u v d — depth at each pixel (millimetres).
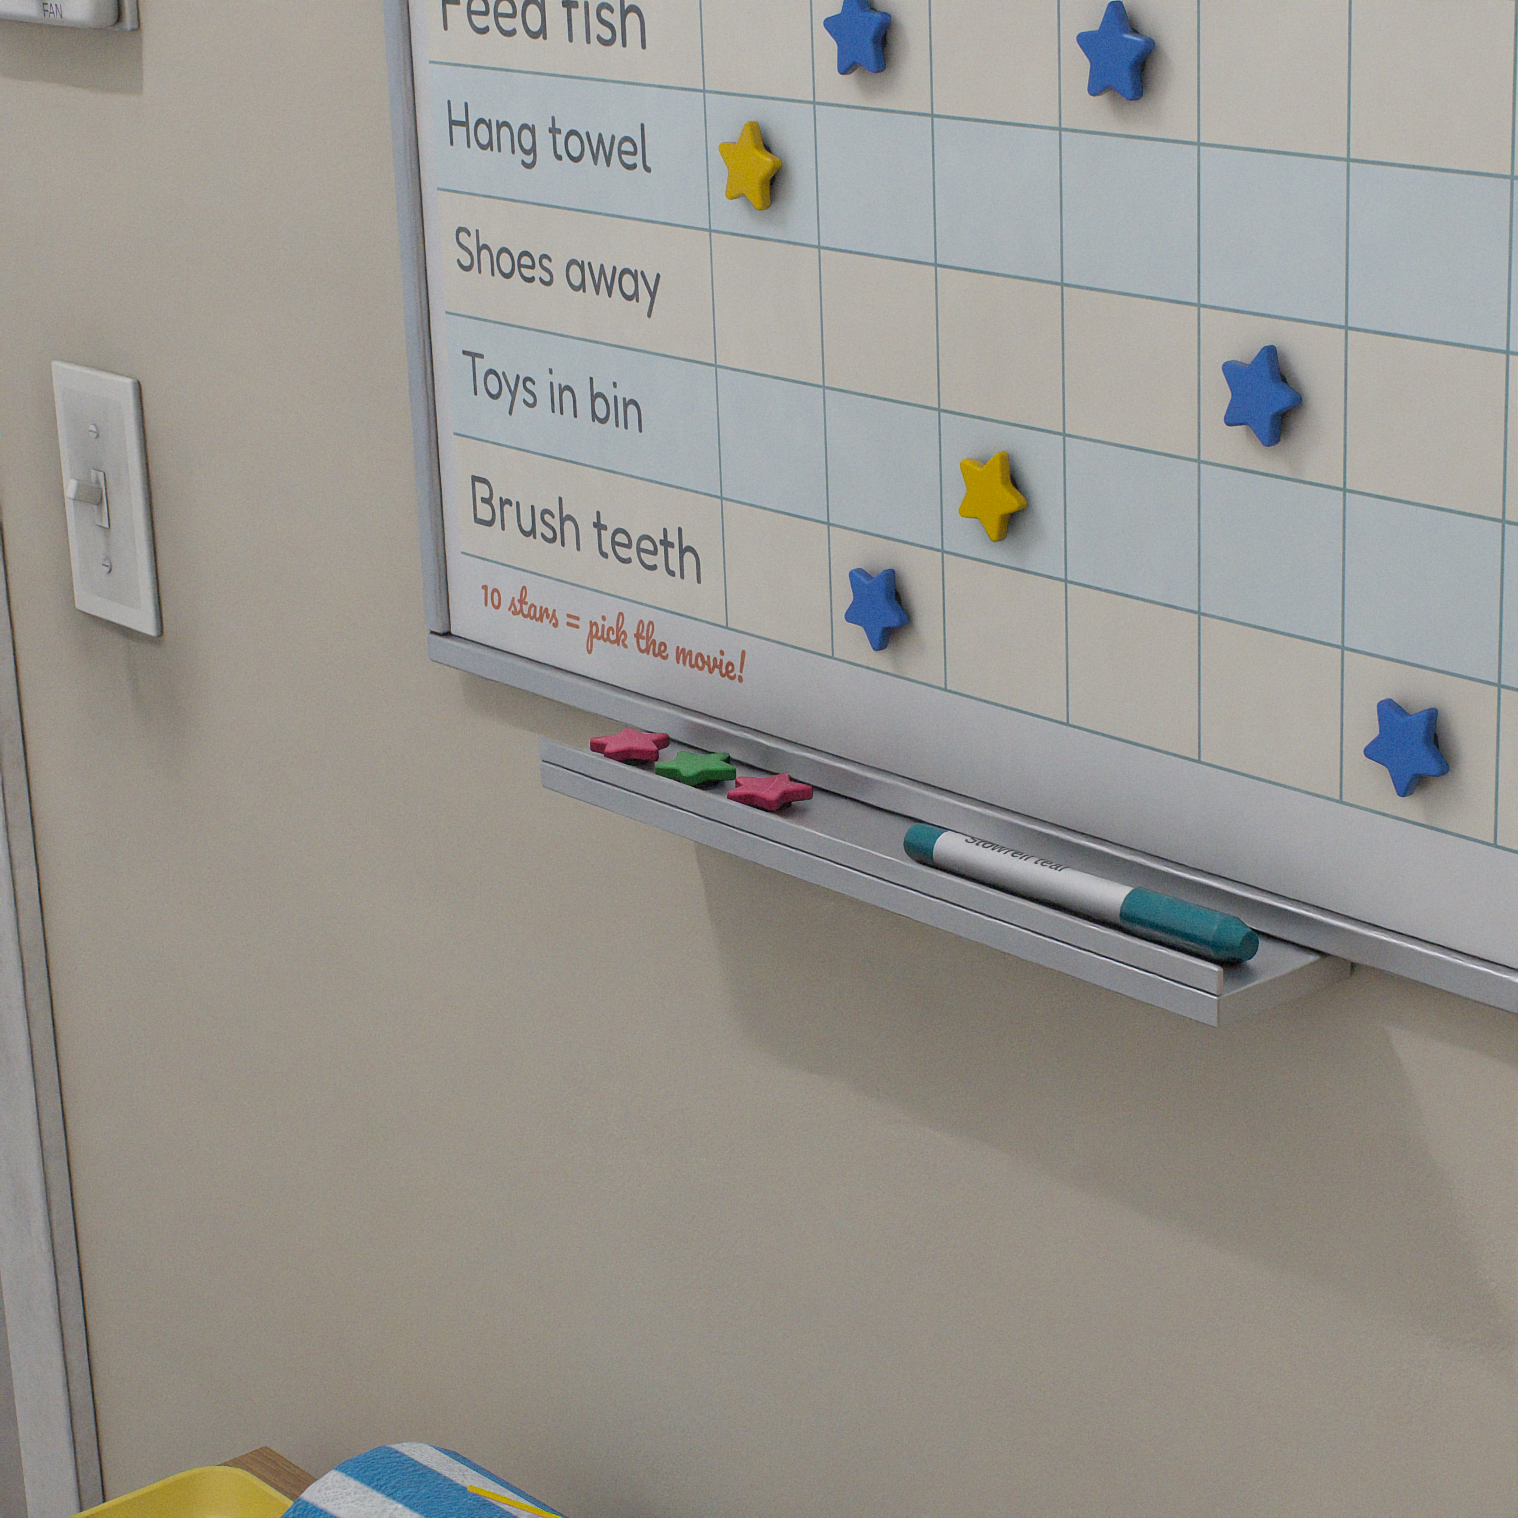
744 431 1167
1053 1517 1185
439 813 1385
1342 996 1026
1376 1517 1064
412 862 1409
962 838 1084
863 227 1099
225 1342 1631
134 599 1529
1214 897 1038
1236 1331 1094
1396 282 938
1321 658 989
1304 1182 1056
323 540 1407
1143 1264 1120
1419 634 959
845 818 1145
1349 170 942
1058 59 1017
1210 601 1018
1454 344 927
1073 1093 1128
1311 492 978
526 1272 1411
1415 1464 1046
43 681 1625
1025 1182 1157
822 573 1152
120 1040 1645
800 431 1145
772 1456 1306
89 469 1534
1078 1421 1163
